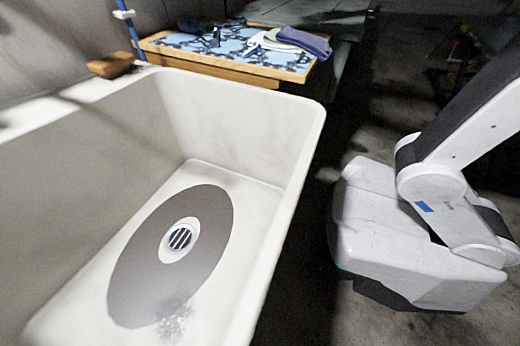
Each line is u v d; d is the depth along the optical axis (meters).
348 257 0.701
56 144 0.371
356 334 0.829
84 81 0.454
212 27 0.632
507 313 0.914
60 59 0.433
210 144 0.647
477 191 1.354
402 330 0.847
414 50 3.275
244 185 0.659
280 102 0.452
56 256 0.423
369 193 0.948
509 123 0.435
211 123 0.582
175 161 0.671
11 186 0.338
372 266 0.699
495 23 2.145
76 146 0.398
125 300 0.439
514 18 2.264
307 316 0.860
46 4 0.398
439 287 0.689
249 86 0.468
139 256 0.499
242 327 0.172
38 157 0.355
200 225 0.560
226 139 0.602
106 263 0.488
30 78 0.404
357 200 0.919
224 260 0.499
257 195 0.634
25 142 0.337
